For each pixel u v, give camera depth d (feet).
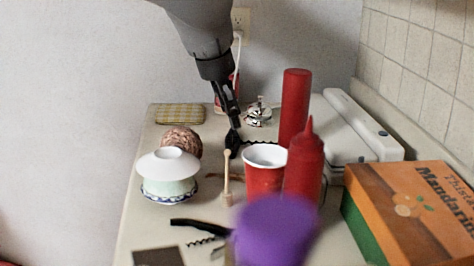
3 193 3.925
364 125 2.783
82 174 3.976
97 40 3.468
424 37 2.631
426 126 2.659
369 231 1.814
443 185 1.938
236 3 3.527
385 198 1.825
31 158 3.817
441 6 2.365
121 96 3.714
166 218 2.114
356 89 3.804
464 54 2.164
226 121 3.431
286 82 2.405
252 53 3.734
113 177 4.039
